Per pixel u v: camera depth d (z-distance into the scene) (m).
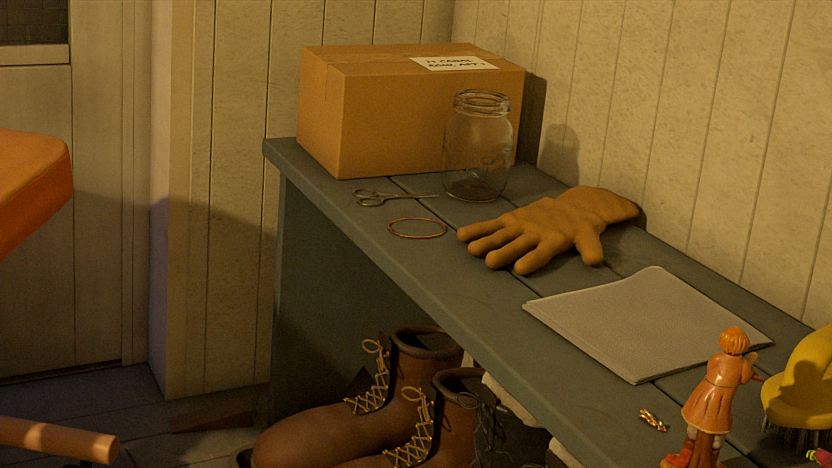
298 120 1.368
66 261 1.540
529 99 1.393
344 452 1.324
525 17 1.391
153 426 1.478
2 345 1.534
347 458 1.323
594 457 0.740
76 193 1.515
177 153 1.436
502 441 1.110
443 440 1.267
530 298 0.970
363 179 1.258
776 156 1.004
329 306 1.458
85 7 1.441
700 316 0.944
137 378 1.598
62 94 1.463
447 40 1.579
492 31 1.470
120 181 1.540
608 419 0.777
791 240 0.993
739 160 1.049
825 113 0.948
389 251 1.052
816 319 0.971
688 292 0.980
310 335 1.458
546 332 0.906
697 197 1.108
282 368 1.453
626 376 0.833
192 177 1.454
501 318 0.926
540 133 1.374
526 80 1.397
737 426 0.782
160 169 1.487
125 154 1.527
